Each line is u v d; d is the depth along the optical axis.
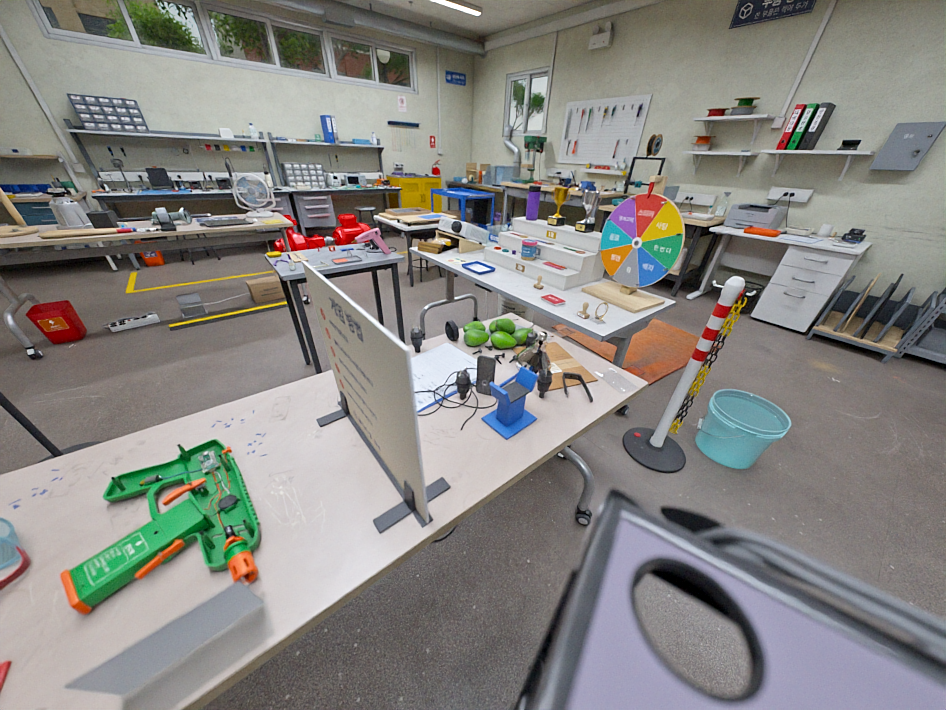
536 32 4.428
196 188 3.893
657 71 3.564
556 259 1.683
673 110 3.560
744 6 2.922
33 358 2.155
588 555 0.211
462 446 0.722
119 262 3.886
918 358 2.596
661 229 1.287
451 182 5.967
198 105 3.824
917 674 0.170
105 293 3.111
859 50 2.546
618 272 1.497
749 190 3.281
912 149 2.449
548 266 1.653
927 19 2.301
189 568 0.499
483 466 0.678
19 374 2.031
